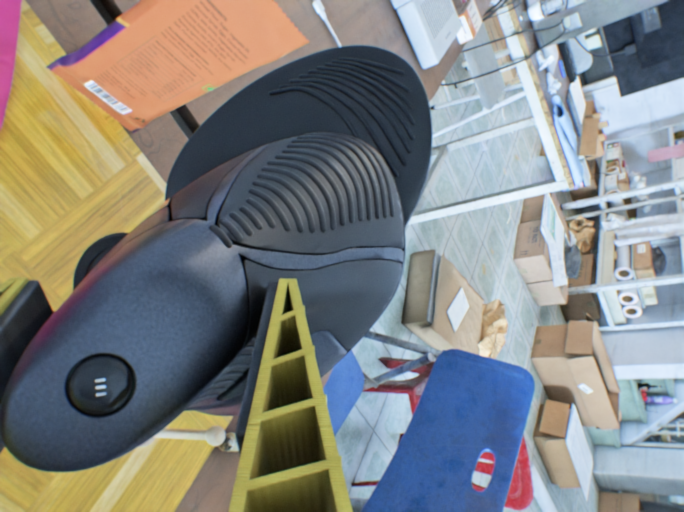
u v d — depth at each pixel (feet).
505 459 2.923
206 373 0.271
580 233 14.642
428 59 2.962
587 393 11.062
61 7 1.322
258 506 0.202
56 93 1.274
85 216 1.286
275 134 0.470
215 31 1.007
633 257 12.776
